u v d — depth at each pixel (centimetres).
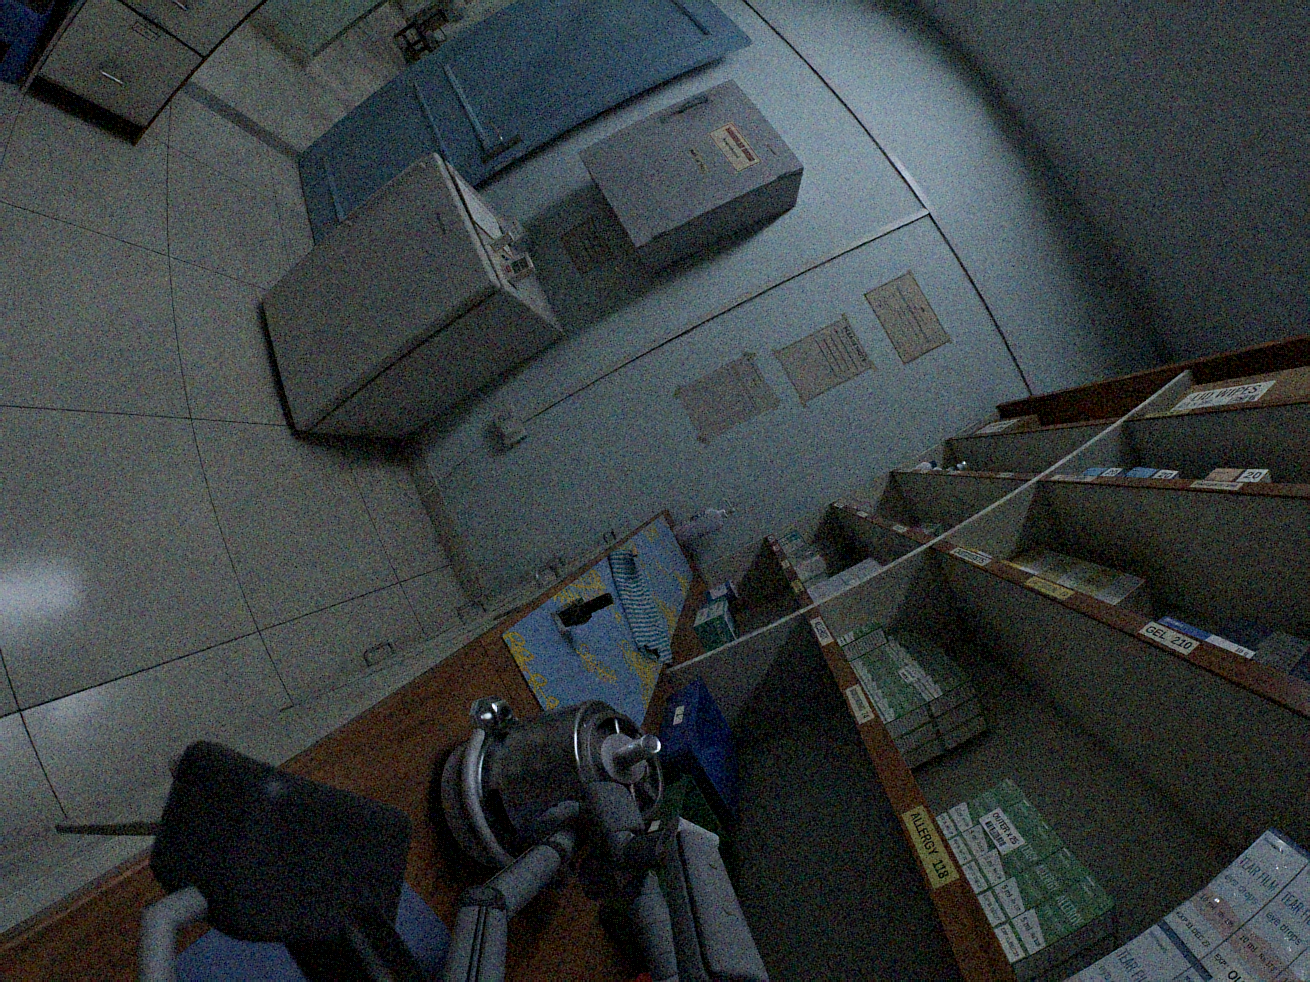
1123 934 16.7
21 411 50.3
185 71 79.8
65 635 48.4
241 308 127.8
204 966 8.5
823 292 163.1
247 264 136.1
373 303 125.2
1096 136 114.5
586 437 177.4
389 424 167.5
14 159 45.7
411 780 25.5
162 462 84.4
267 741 39.5
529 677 44.3
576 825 17.7
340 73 283.1
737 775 66.3
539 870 13.8
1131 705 29.4
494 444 183.2
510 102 166.9
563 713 26.9
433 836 24.2
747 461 168.5
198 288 110.5
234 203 135.8
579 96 161.2
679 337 171.5
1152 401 65.5
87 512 61.5
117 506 69.1
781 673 78.2
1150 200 107.7
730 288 168.3
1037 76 121.5
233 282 126.9
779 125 163.5
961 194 152.7
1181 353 125.8
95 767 42.8
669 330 172.0
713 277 169.2
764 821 57.5
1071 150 130.2
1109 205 128.0
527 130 165.0
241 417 114.9
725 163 141.3
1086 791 32.1
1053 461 96.2
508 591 158.5
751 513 168.6
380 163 177.6
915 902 32.9
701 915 7.5
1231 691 16.8
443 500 186.2
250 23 168.8
